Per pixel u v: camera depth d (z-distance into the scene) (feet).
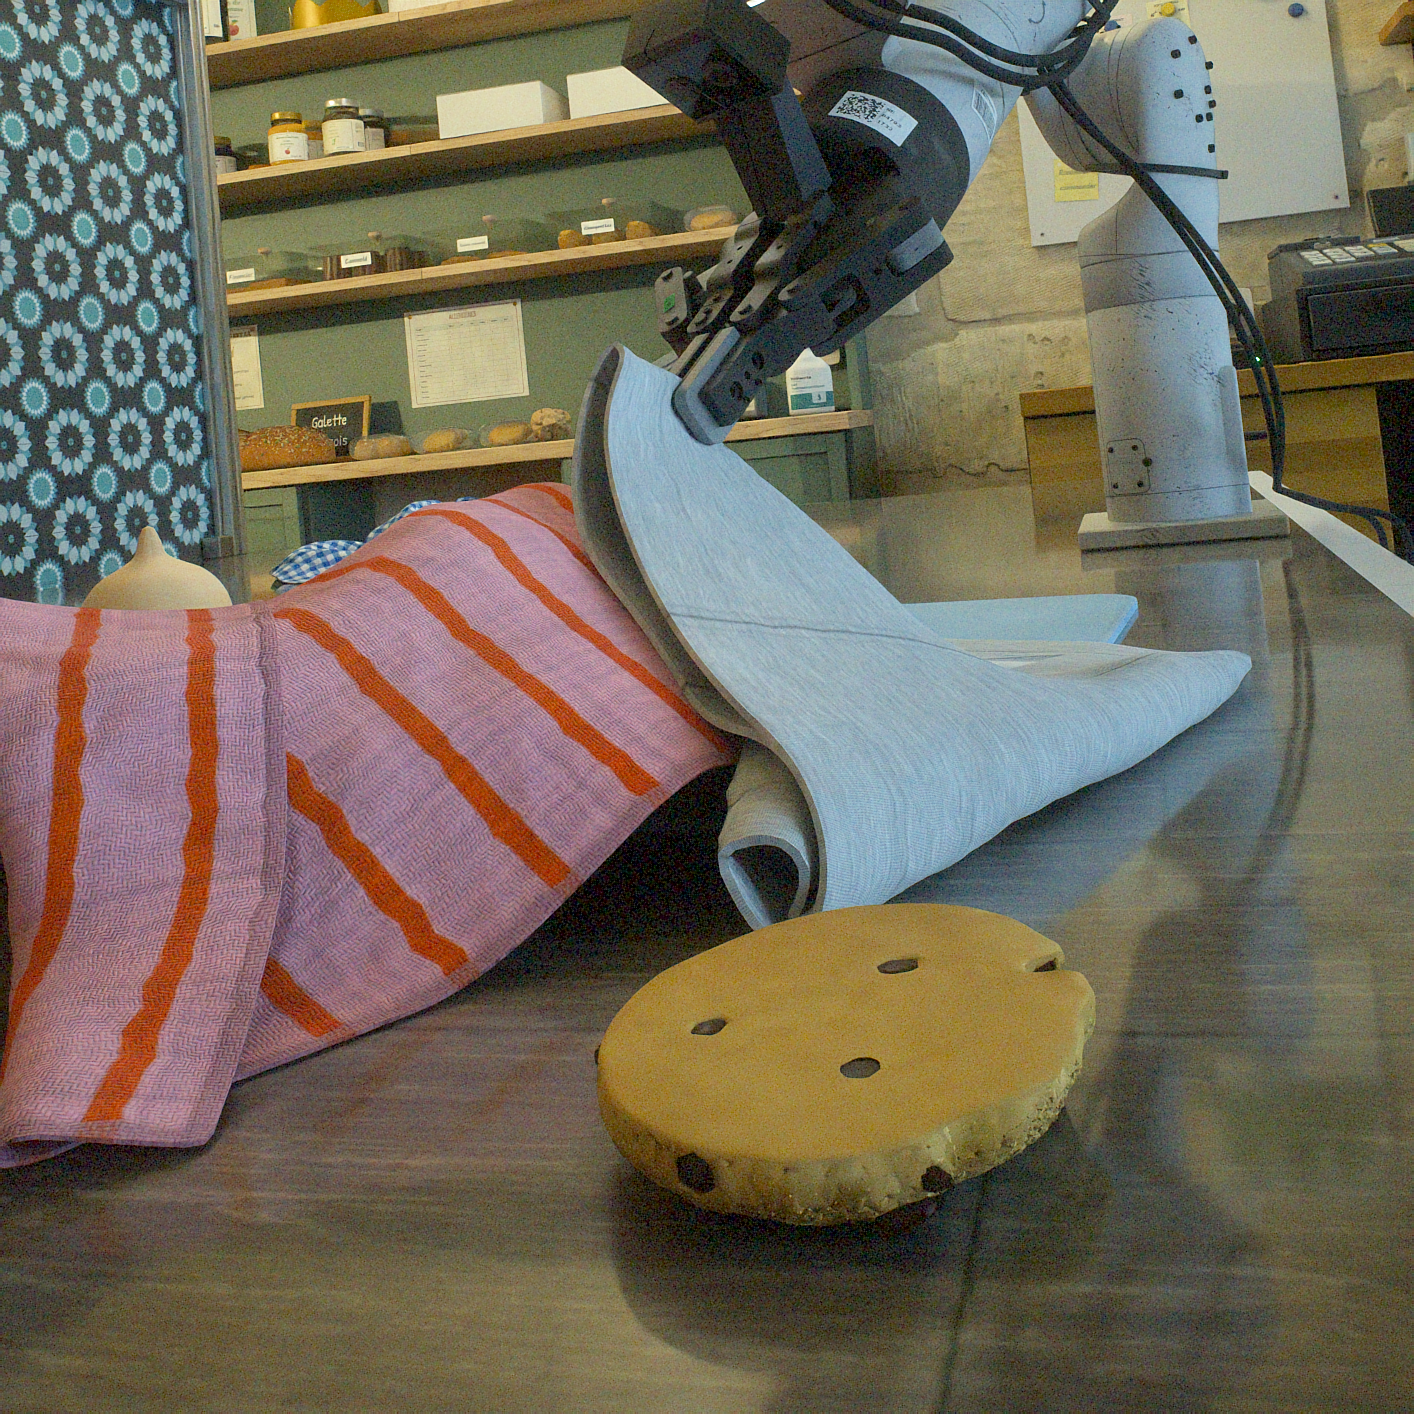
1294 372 6.273
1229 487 3.031
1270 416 2.910
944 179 1.764
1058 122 3.164
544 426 8.233
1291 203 8.111
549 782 0.990
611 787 0.986
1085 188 8.374
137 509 5.808
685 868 1.098
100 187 5.804
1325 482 6.295
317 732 1.014
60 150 5.604
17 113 5.403
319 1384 0.523
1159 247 3.034
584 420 1.386
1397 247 6.787
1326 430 6.299
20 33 5.463
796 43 1.837
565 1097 0.733
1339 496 6.281
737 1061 0.644
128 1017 0.804
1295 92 8.119
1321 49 8.092
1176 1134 0.636
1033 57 1.887
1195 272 3.042
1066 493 4.820
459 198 9.297
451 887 0.941
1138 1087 0.683
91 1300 0.593
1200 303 3.041
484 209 9.254
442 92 9.341
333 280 8.758
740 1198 0.570
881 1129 0.579
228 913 0.897
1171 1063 0.703
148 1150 0.721
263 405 9.589
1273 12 8.156
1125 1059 0.712
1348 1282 0.522
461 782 0.988
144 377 5.937
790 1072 0.630
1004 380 8.511
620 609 1.204
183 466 6.117
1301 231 8.146
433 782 0.987
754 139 1.684
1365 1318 0.501
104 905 0.903
